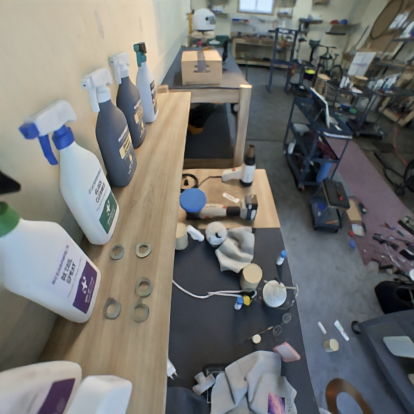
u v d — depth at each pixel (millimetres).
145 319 306
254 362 638
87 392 172
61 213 334
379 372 1214
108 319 300
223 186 1252
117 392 191
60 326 284
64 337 274
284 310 777
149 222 431
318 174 2294
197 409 552
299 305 1564
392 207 2245
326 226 1970
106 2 442
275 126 3430
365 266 1739
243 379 607
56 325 284
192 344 701
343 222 2110
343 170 2710
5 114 216
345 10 5182
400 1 4434
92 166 324
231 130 1708
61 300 232
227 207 1069
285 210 2229
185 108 777
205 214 1058
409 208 2239
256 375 596
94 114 444
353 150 3089
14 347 225
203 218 1100
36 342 252
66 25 313
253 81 5040
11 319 221
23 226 186
